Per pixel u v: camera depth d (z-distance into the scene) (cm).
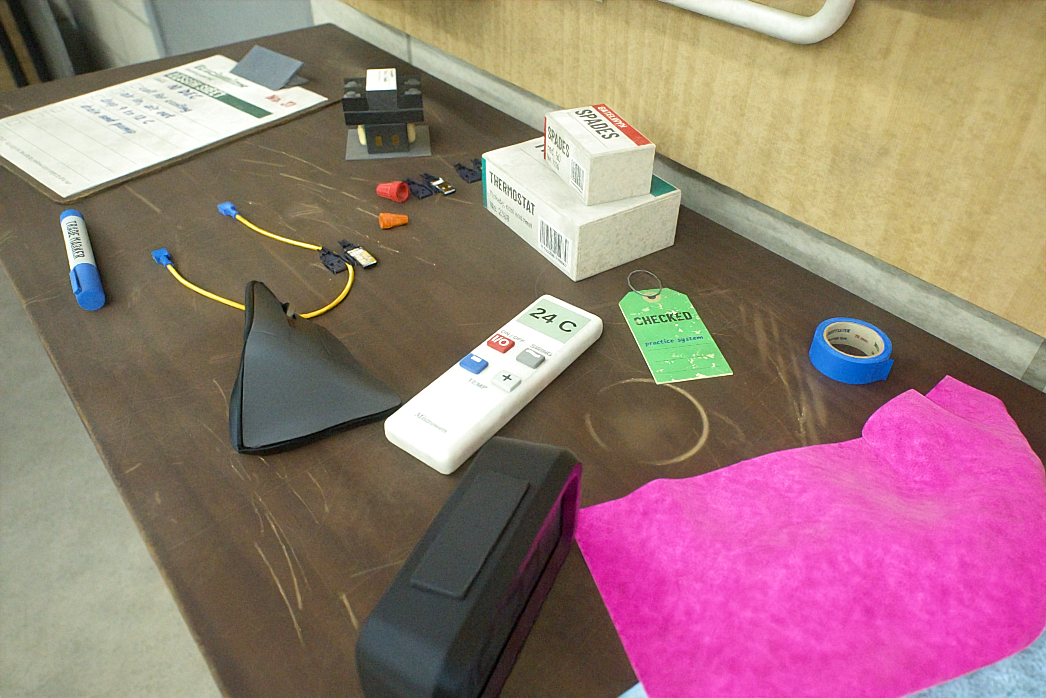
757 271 59.3
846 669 32.6
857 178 50.3
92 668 125.5
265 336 43.1
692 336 52.8
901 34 44.4
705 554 37.6
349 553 39.2
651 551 39.1
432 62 95.7
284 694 33.6
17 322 195.7
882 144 48.0
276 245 61.6
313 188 69.0
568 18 65.3
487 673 32.7
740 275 58.8
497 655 33.4
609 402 47.9
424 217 65.2
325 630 35.9
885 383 49.5
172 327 53.4
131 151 73.3
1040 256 43.4
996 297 46.3
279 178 70.4
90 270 55.8
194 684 123.5
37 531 146.2
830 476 41.8
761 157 55.5
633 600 37.0
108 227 63.5
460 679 26.9
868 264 59.0
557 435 45.7
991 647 33.8
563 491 33.6
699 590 36.3
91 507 150.7
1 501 151.6
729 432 46.0
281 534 40.1
